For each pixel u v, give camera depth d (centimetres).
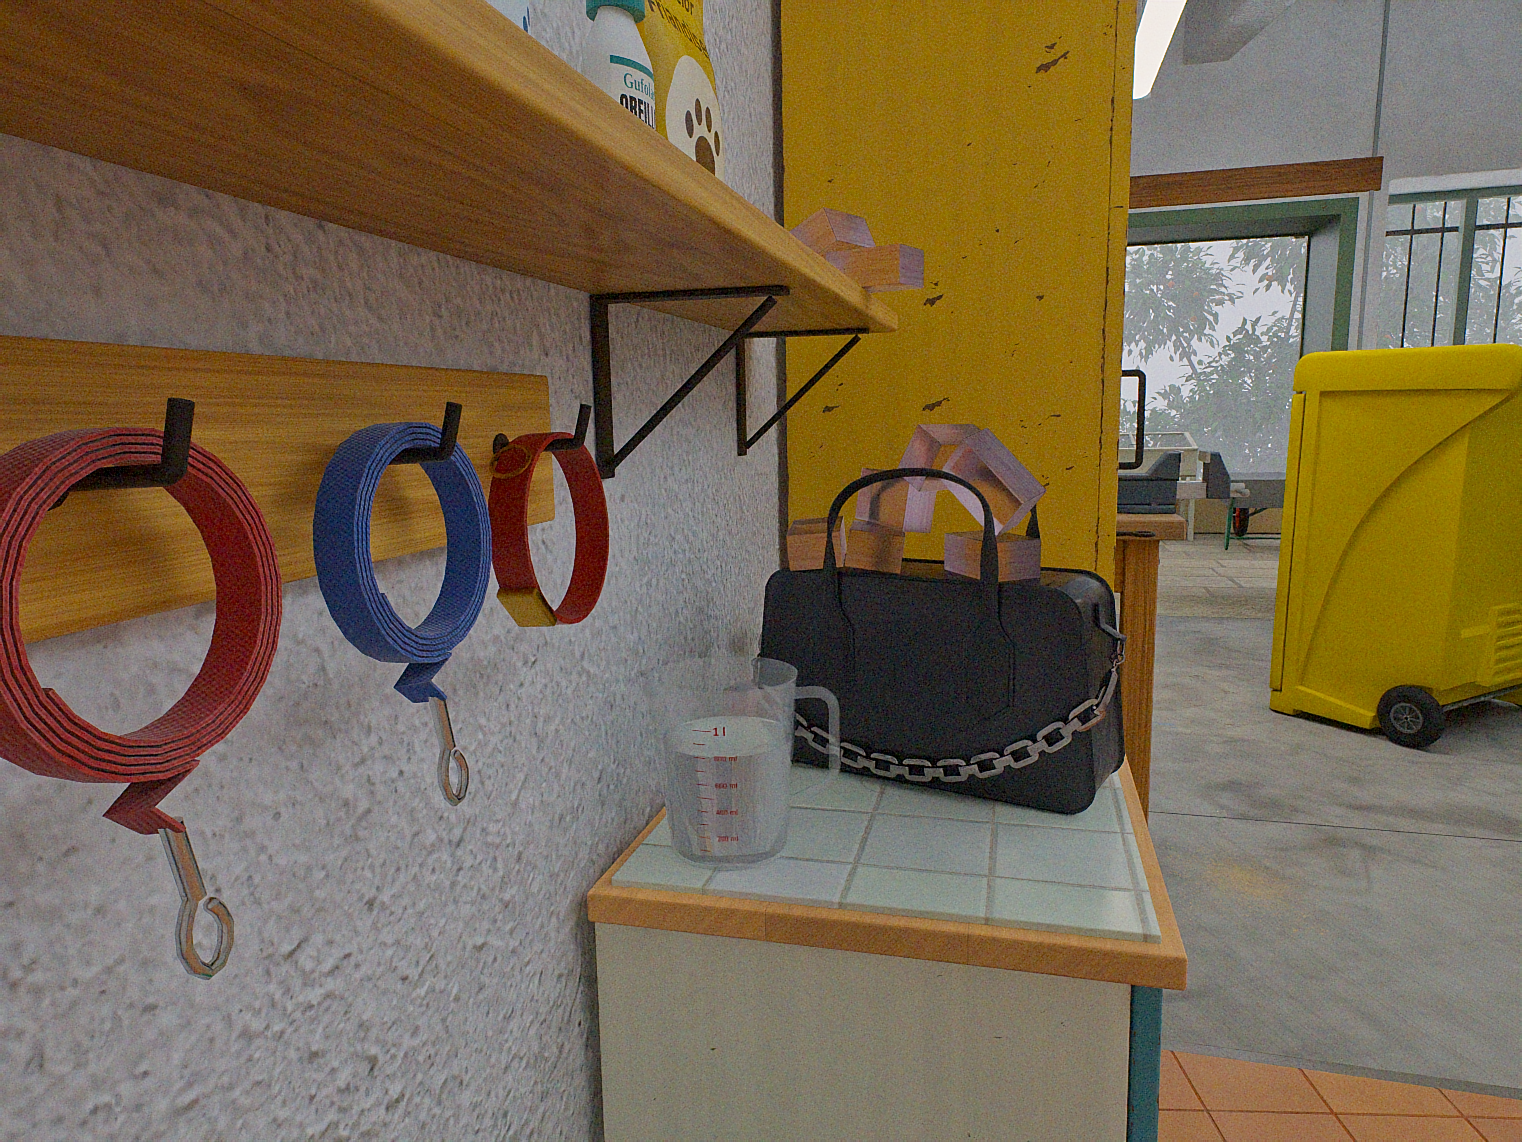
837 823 83.9
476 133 32.6
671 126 63.2
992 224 123.4
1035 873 74.3
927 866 75.7
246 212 42.6
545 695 70.1
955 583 86.8
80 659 35.5
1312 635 363.6
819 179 127.6
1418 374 323.6
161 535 36.5
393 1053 53.9
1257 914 229.0
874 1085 71.7
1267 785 305.7
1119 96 117.9
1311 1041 183.7
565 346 72.1
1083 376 123.5
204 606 40.8
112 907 37.0
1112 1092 67.5
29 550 31.7
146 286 37.9
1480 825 275.4
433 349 56.0
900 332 128.0
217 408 38.9
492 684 63.0
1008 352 125.2
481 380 57.6
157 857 38.9
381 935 52.6
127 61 25.9
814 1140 73.6
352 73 26.9
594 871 79.0
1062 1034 67.7
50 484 28.3
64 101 29.1
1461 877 245.7
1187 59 506.3
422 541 52.2
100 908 36.5
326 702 48.0
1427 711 330.1
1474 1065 177.0
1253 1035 185.5
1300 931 221.5
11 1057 33.6
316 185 39.5
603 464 77.5
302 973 46.9
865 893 71.7
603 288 72.2
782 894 71.8
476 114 30.6
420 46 25.0
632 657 85.8
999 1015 68.6
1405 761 324.5
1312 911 230.1
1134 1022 66.7
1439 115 489.5
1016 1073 68.9
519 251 55.6
